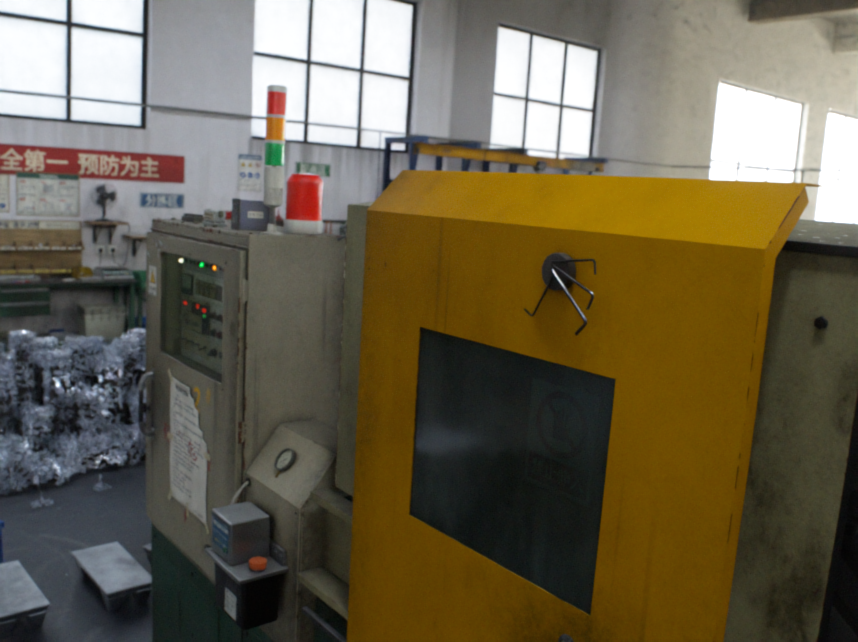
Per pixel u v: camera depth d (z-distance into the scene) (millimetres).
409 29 10605
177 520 2768
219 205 9191
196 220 2747
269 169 2299
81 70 8150
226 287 2354
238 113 9151
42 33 7858
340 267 2484
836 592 1571
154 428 2893
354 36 10102
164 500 2856
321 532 2198
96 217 8350
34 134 7838
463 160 10597
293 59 9601
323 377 2510
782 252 1106
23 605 3162
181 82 8678
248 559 2217
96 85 8268
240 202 2440
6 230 7795
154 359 2853
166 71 8556
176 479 2744
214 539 2258
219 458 2460
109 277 7991
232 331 2338
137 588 3403
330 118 10082
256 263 2302
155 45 8436
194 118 8837
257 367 2359
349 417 1990
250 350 2335
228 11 8873
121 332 8221
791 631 1121
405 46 10610
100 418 5189
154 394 2873
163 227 2784
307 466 2230
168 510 2831
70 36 8001
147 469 2978
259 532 2226
